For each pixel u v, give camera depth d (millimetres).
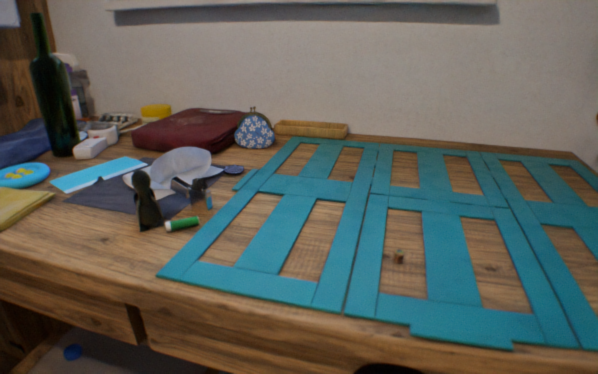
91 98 1185
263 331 381
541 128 863
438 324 350
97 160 792
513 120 874
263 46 967
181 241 496
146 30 1036
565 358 307
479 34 821
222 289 401
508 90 851
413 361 344
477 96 875
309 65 955
